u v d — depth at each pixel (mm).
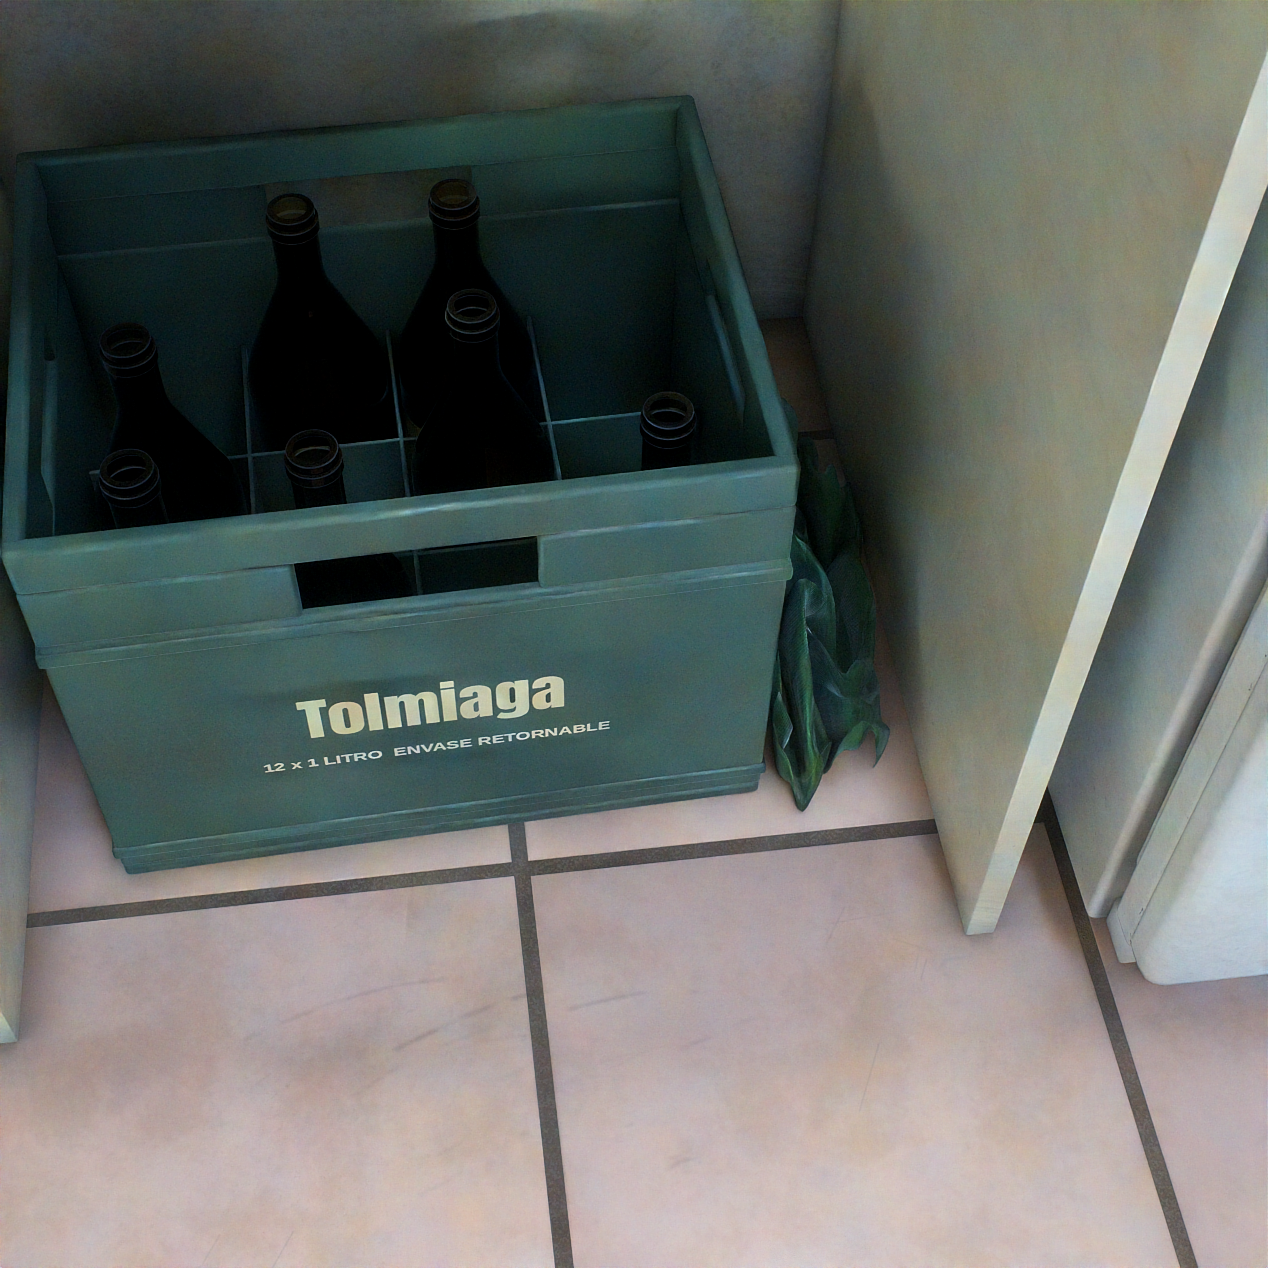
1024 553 951
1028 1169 1055
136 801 1089
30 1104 1066
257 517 923
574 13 1216
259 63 1215
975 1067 1090
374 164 1118
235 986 1112
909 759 1217
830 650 1224
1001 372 962
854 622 1231
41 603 937
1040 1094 1081
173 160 1092
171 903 1146
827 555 1287
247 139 1094
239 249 1157
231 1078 1077
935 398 1093
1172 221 727
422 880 1158
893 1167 1054
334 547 940
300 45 1209
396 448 1176
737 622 1047
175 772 1073
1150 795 1002
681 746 1140
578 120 1117
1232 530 855
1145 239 755
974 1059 1093
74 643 969
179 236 1141
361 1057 1086
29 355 988
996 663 1019
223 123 1248
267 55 1211
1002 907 1118
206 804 1104
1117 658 1020
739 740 1145
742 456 1070
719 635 1054
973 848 1103
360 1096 1072
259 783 1096
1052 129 853
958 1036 1102
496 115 1112
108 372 1219
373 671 1027
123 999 1105
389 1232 1026
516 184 1152
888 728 1205
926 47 1046
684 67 1261
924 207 1079
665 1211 1036
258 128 1255
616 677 1070
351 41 1211
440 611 993
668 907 1149
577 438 1197
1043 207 875
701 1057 1091
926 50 1046
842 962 1129
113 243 1138
